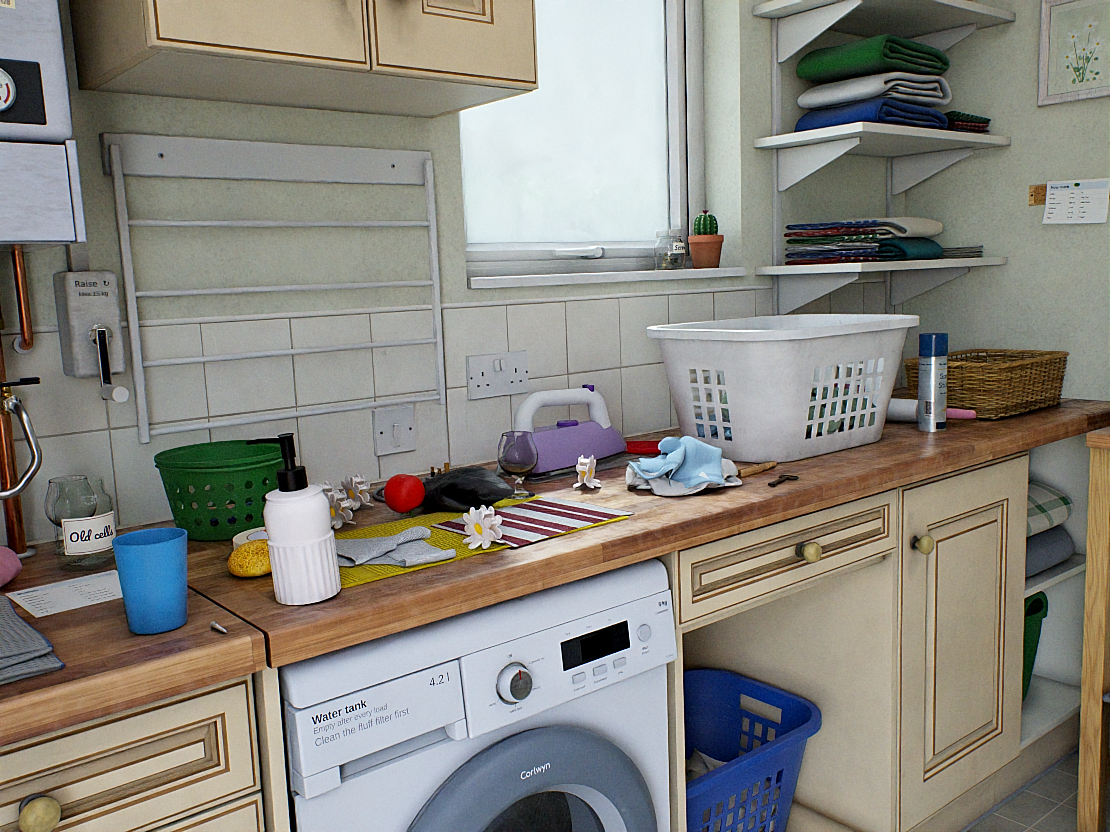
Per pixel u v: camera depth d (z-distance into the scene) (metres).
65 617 1.134
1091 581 2.150
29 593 1.229
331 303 1.739
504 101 2.099
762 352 1.779
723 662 2.235
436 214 1.857
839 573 1.795
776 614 2.100
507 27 1.535
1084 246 2.471
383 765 1.202
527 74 1.566
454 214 1.882
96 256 1.492
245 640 1.044
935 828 2.172
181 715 1.043
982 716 2.139
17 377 1.441
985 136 2.488
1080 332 2.503
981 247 2.632
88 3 1.372
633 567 1.450
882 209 2.759
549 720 1.362
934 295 2.789
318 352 1.695
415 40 1.436
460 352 1.919
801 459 1.881
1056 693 2.560
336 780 1.135
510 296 1.982
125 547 1.043
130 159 1.489
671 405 2.301
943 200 2.735
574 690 1.356
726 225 2.431
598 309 2.132
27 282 1.438
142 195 1.526
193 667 1.010
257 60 1.314
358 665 1.157
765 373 1.792
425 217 1.843
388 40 1.409
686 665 2.328
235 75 1.395
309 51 1.337
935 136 2.347
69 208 1.189
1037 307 2.576
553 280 2.030
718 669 2.201
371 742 1.164
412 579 1.223
